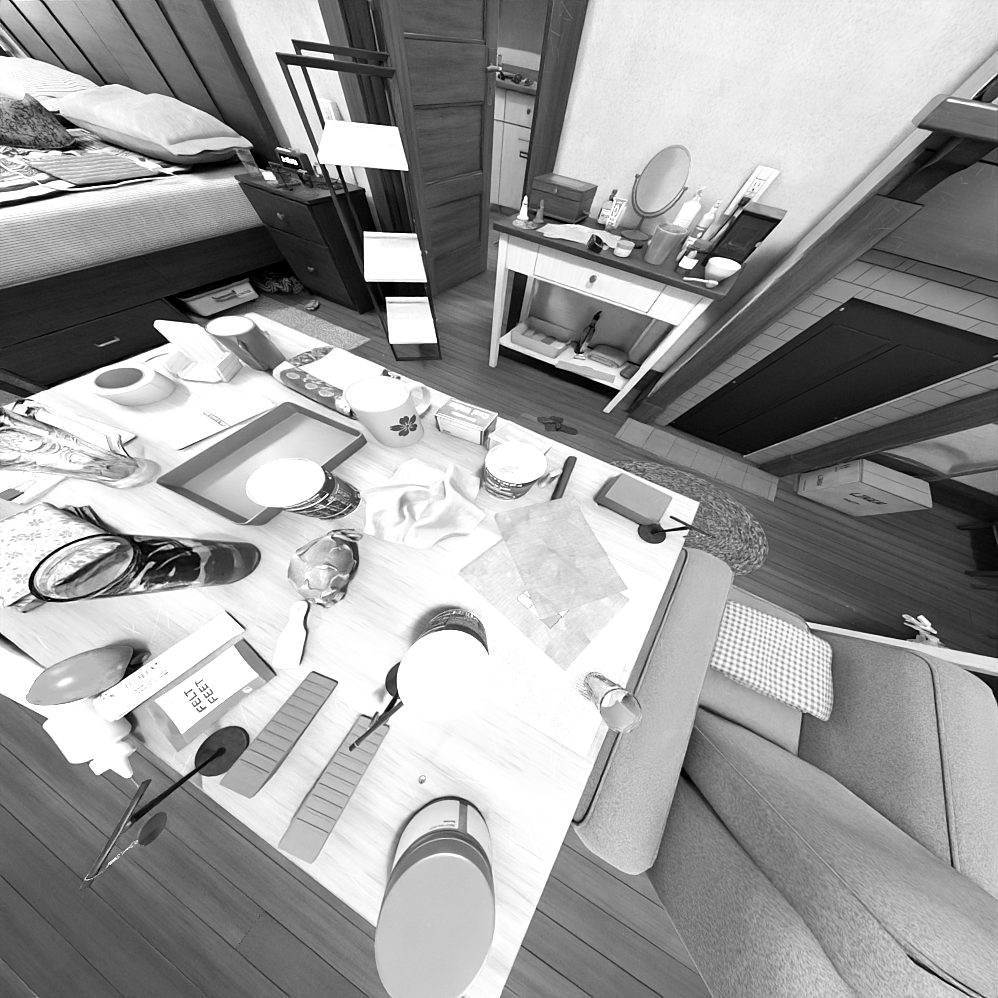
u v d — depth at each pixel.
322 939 0.618
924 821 0.414
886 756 0.476
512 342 1.505
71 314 1.186
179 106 1.189
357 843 0.248
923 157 0.544
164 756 0.263
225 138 1.268
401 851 0.230
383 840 0.250
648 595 0.381
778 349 0.974
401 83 1.083
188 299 1.463
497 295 1.206
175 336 0.466
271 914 0.628
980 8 0.529
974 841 0.387
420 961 0.190
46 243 1.061
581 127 0.882
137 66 1.285
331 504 0.340
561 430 1.446
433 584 0.363
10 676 0.288
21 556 0.308
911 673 0.519
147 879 0.636
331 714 0.289
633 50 0.727
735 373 1.100
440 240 1.715
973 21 0.540
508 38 2.121
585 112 0.853
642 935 0.661
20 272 1.058
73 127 1.385
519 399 1.537
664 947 0.655
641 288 0.932
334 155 0.765
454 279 2.019
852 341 0.861
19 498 0.363
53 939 0.587
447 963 0.191
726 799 0.355
